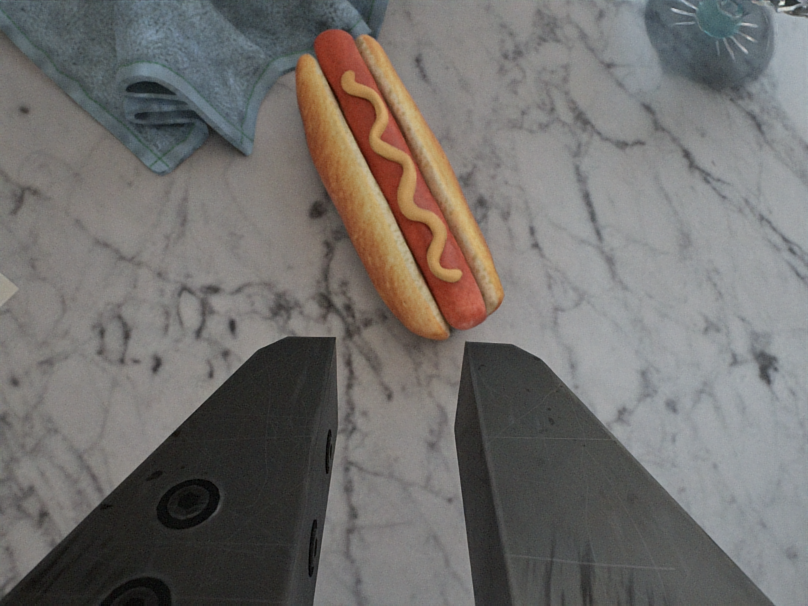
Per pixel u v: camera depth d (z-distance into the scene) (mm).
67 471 234
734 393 269
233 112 260
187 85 235
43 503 231
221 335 252
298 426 87
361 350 256
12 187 258
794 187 297
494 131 287
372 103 229
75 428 238
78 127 267
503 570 69
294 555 68
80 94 267
